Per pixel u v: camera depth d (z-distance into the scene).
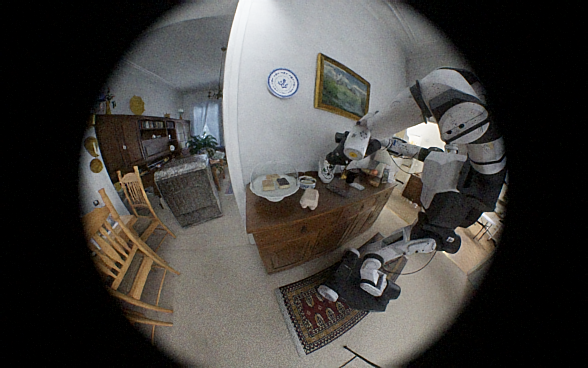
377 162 1.373
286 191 0.543
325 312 0.497
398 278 0.607
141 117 0.719
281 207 0.566
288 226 0.517
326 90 0.615
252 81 0.462
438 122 0.054
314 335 0.322
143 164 1.031
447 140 0.053
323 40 0.386
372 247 0.515
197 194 1.099
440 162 0.159
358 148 0.244
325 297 0.608
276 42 0.344
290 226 0.526
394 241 0.423
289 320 0.447
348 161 0.371
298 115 0.683
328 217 0.625
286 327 0.391
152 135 1.346
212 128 3.512
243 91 0.477
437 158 0.181
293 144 0.780
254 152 0.701
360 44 0.425
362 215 0.898
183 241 0.893
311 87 0.599
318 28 0.309
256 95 0.520
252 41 0.297
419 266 0.610
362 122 0.242
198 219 1.184
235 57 0.325
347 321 0.389
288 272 0.869
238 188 0.759
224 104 0.465
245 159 0.698
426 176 0.255
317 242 0.760
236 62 0.348
